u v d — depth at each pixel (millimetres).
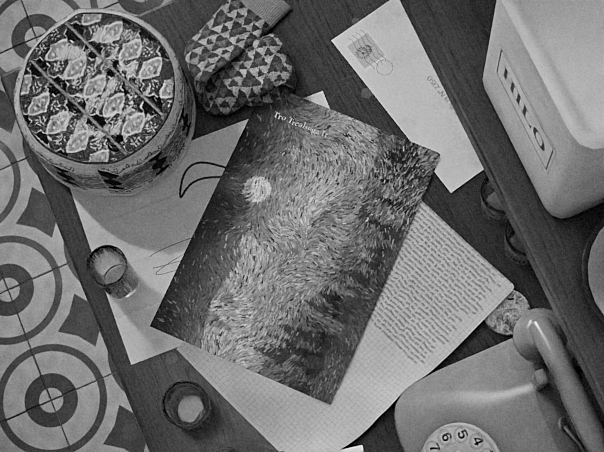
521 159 974
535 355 1340
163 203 1495
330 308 1463
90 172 1421
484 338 1456
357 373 1446
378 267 1474
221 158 1508
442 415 1376
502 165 981
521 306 1458
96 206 1495
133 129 1422
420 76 1529
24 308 2244
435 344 1451
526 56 831
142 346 1456
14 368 2219
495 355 1406
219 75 1517
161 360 1453
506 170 980
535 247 965
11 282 2255
